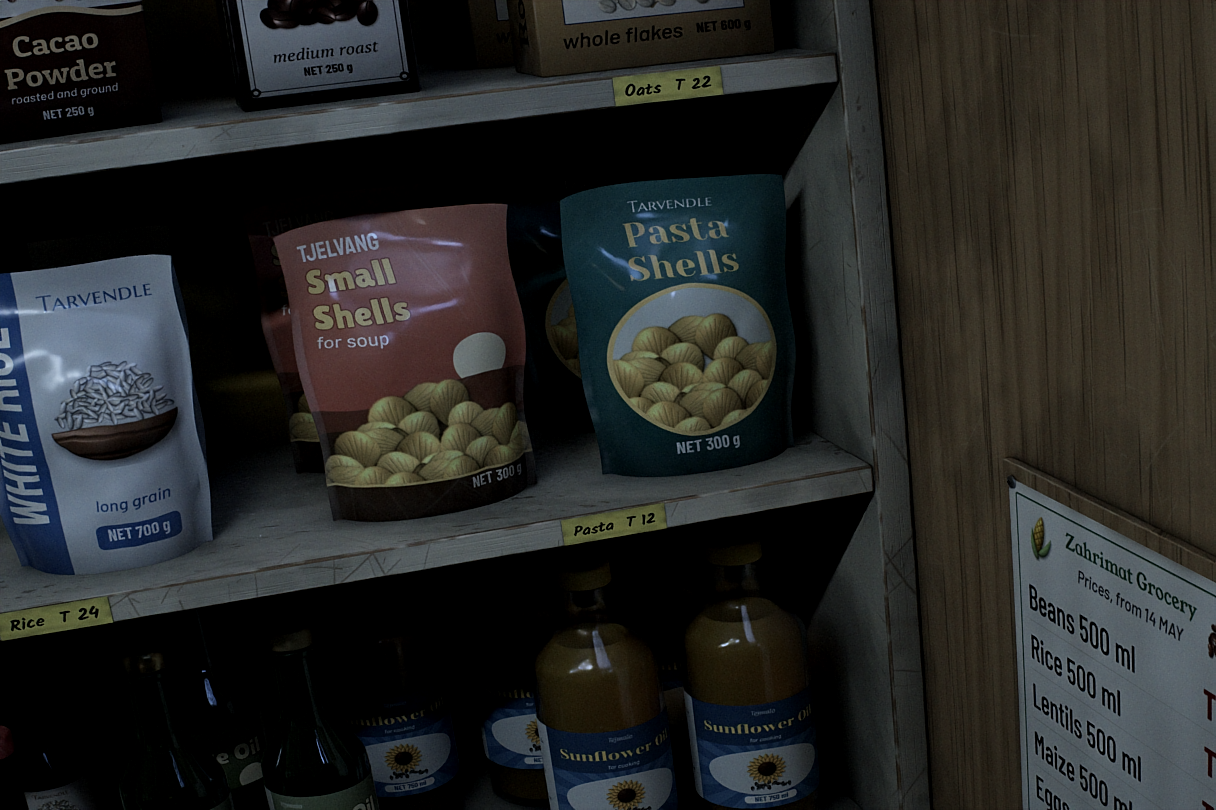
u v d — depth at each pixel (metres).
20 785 1.116
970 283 1.023
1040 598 1.003
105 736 1.336
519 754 1.311
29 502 1.062
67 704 1.321
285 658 1.125
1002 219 0.972
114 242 1.176
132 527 1.065
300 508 1.160
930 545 1.147
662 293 1.125
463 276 1.105
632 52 1.070
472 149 1.294
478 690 1.316
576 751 1.188
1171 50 0.791
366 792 1.158
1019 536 1.012
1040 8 0.887
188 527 1.091
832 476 1.138
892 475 1.147
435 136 1.284
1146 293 0.854
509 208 1.226
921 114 1.034
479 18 1.161
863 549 1.188
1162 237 0.831
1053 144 0.905
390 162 1.280
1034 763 1.050
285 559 1.066
